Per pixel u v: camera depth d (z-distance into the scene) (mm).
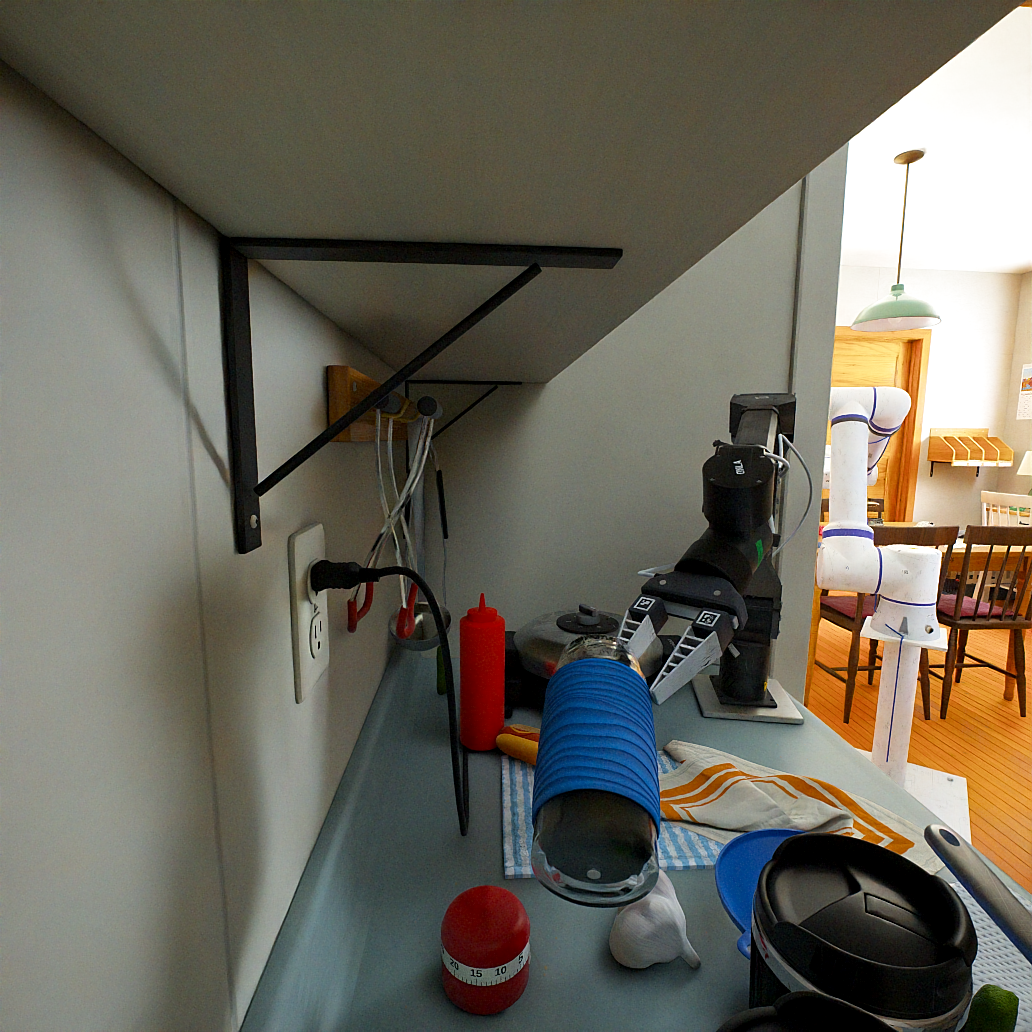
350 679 537
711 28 126
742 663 805
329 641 462
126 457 195
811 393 977
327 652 435
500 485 980
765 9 120
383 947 426
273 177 202
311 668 393
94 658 178
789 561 1018
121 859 190
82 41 131
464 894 410
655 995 390
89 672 175
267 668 326
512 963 373
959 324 4490
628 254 285
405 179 204
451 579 997
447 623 791
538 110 160
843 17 122
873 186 2999
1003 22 1788
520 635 838
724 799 580
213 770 258
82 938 170
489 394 943
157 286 213
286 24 126
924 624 1828
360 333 510
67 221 165
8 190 144
